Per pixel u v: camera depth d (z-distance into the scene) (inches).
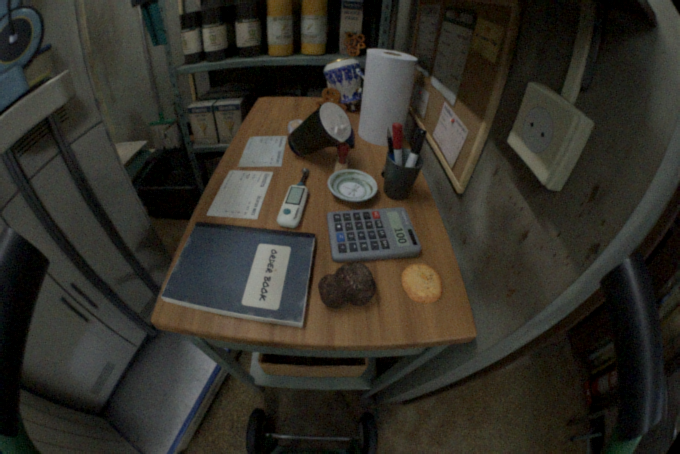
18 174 11.00
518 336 10.82
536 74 7.96
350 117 30.00
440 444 28.24
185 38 31.53
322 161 22.98
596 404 21.91
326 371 26.05
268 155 23.40
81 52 13.40
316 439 27.53
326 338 12.34
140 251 29.62
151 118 58.31
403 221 17.02
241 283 13.78
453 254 16.06
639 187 3.37
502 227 12.05
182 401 27.96
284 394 35.47
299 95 51.28
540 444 22.67
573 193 6.85
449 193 18.81
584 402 24.78
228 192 19.72
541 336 11.44
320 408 34.02
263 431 27.85
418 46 21.63
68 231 18.43
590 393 24.65
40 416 9.58
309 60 33.98
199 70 34.53
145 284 31.57
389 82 20.56
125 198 25.35
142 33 39.25
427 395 26.45
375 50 21.10
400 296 14.00
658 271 14.15
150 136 62.39
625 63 2.62
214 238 15.90
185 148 65.07
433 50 18.52
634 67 2.25
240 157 23.35
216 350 17.73
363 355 16.18
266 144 24.82
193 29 30.79
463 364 14.39
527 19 7.16
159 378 29.75
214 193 19.76
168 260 35.62
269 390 35.79
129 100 53.59
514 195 11.00
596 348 31.16
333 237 16.30
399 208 17.89
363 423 27.62
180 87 52.79
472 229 15.32
